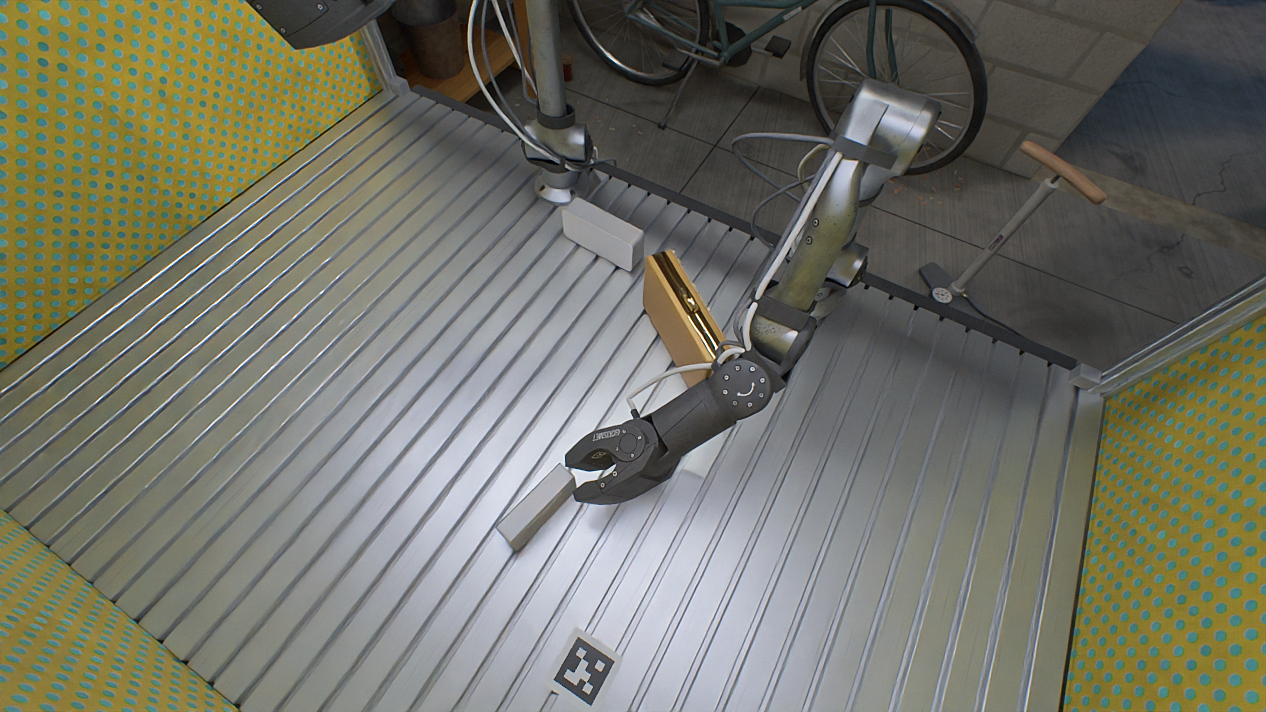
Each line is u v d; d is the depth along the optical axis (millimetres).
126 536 701
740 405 582
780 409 829
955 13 1552
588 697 625
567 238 977
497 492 742
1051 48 1853
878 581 697
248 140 982
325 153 1073
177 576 683
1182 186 2211
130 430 773
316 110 1070
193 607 672
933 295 1842
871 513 753
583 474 758
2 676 431
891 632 667
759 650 654
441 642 649
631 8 2094
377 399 809
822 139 478
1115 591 642
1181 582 567
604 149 2234
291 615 660
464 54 2203
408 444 775
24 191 750
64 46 720
